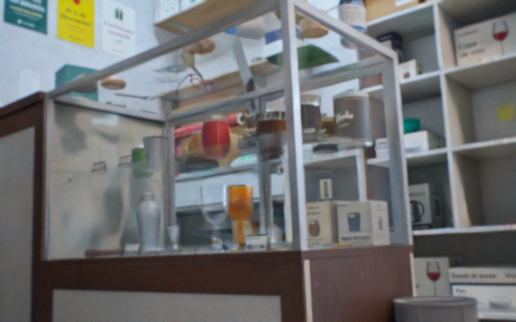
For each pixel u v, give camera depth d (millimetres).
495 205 2747
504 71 2596
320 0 3583
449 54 2686
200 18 4148
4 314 1821
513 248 2675
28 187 1792
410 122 2826
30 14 3503
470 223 2604
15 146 1877
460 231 2465
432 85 2778
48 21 3602
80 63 3752
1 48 3327
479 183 2789
